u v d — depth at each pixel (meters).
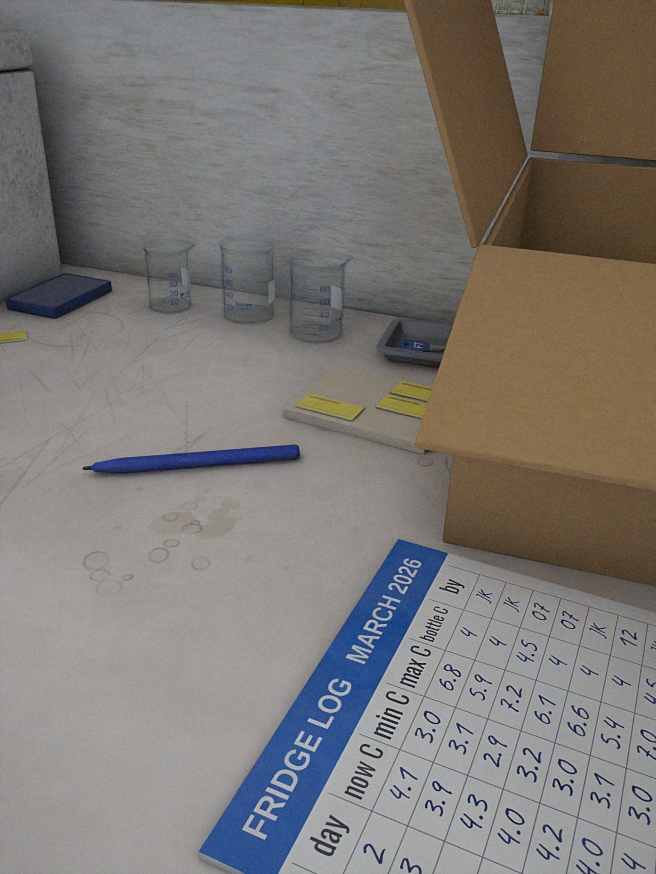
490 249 0.368
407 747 0.330
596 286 0.344
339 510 0.485
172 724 0.341
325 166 0.738
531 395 0.298
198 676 0.365
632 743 0.335
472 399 0.298
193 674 0.366
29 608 0.401
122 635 0.386
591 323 0.326
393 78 0.682
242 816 0.300
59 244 0.884
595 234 0.608
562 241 0.617
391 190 0.727
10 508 0.476
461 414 0.293
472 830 0.298
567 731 0.340
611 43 0.561
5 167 0.737
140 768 0.322
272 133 0.741
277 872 0.282
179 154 0.784
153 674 0.365
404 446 0.550
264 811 0.302
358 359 0.682
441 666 0.370
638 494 0.409
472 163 0.398
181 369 0.653
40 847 0.291
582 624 0.398
